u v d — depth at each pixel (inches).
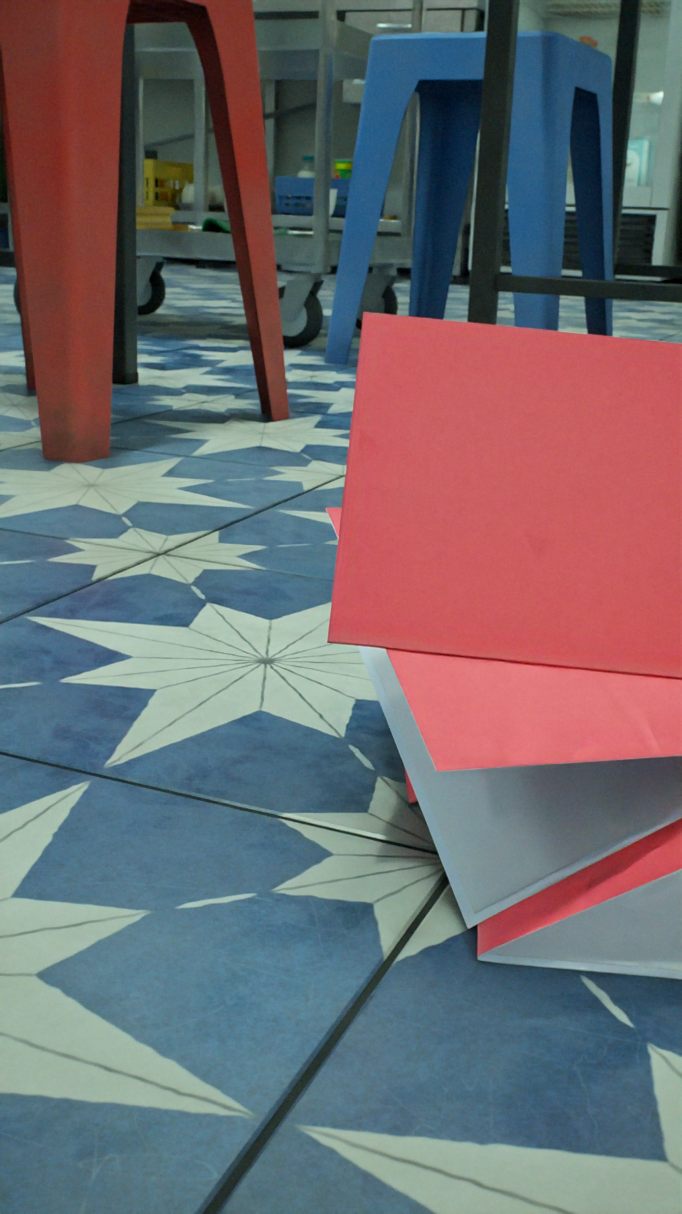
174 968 14.82
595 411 17.42
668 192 150.79
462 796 17.61
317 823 18.53
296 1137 12.21
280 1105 12.70
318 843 17.89
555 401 17.44
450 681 16.07
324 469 43.68
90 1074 12.97
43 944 15.19
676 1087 13.15
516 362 17.58
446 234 82.02
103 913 15.90
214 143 197.48
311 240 77.71
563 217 68.48
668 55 146.89
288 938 15.53
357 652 25.70
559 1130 12.45
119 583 29.66
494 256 59.69
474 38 66.87
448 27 155.51
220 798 19.12
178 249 81.27
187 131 198.67
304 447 47.56
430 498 17.07
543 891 15.77
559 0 159.77
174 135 199.67
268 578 30.57
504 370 17.55
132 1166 11.75
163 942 15.33
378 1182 11.69
